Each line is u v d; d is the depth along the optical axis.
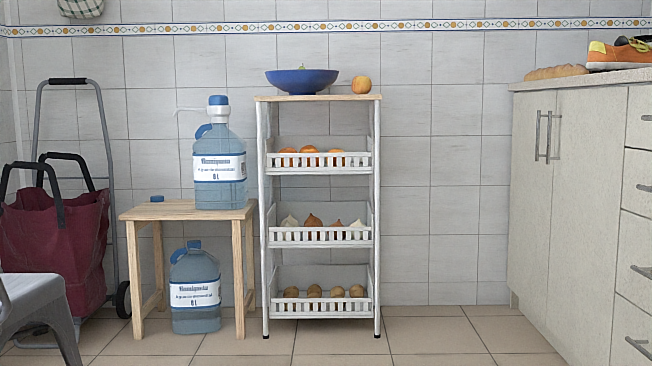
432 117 2.170
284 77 1.876
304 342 1.946
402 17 2.115
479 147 2.185
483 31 2.119
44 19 2.133
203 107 2.175
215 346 1.922
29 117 2.190
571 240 1.616
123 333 2.040
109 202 2.040
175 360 1.819
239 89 2.163
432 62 2.139
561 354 1.811
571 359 1.735
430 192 2.214
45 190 2.233
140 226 1.996
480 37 2.122
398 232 2.240
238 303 1.954
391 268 2.262
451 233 2.238
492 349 1.870
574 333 1.601
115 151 2.206
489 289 2.270
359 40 2.130
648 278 1.147
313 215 2.192
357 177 2.209
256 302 2.291
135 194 2.230
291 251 2.257
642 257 1.242
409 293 2.277
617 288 1.354
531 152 1.937
